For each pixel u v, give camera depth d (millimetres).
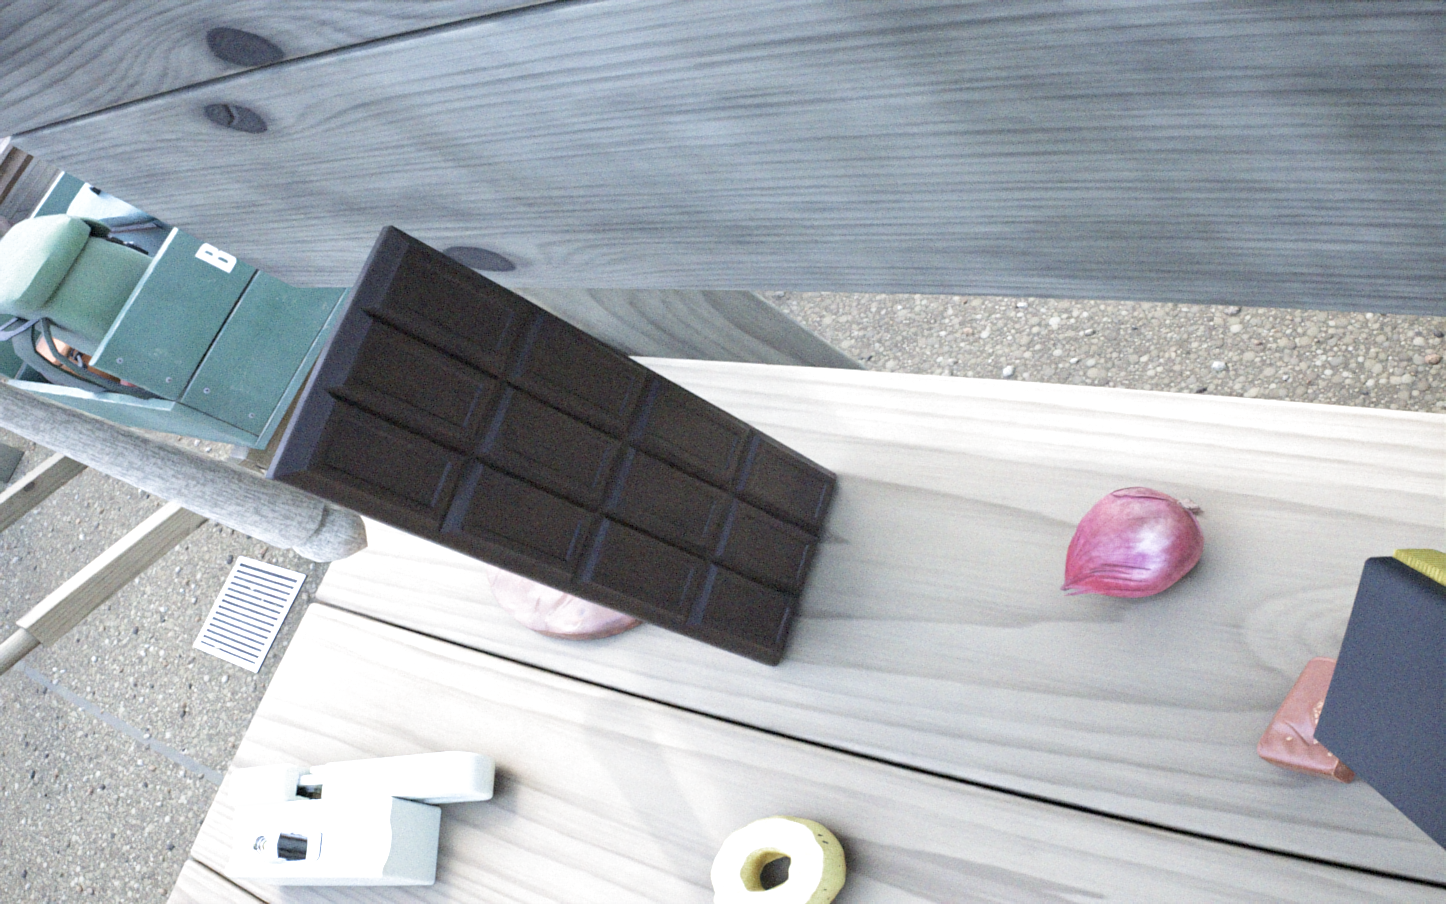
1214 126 208
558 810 415
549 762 427
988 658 361
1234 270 258
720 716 402
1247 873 291
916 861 341
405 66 276
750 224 313
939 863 337
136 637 2330
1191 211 240
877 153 257
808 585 406
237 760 516
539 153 305
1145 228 253
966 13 198
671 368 485
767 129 260
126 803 2116
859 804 359
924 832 344
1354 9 164
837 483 419
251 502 369
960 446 400
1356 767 72
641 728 414
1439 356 1263
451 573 497
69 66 323
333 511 391
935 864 338
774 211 301
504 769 436
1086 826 320
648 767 405
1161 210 244
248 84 308
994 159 245
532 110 282
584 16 234
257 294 1644
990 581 372
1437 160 193
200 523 1674
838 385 438
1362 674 72
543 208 341
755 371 462
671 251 346
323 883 447
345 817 433
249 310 1640
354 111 309
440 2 241
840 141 257
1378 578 71
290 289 1676
